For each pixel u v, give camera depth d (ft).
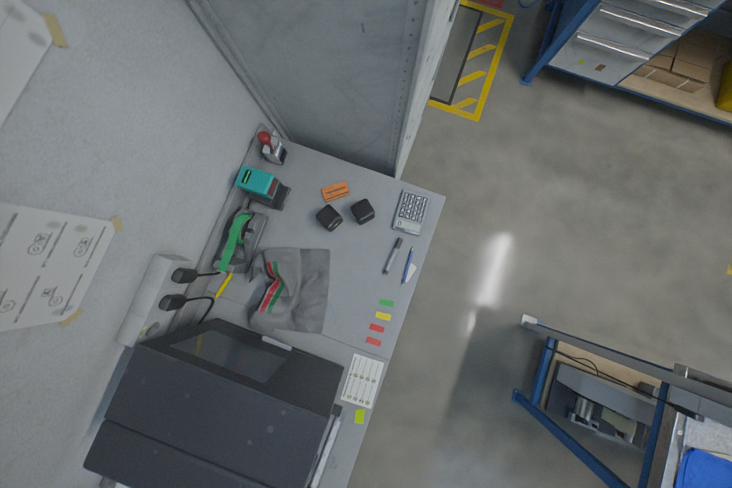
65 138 1.312
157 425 1.741
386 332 2.757
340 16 1.395
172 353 1.838
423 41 1.301
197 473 1.700
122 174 1.634
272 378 1.987
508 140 6.119
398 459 5.326
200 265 2.603
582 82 6.294
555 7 5.947
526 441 5.372
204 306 2.782
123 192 1.678
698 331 5.635
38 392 1.608
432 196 2.927
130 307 2.019
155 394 1.764
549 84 6.285
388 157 2.858
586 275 5.765
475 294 5.710
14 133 1.142
